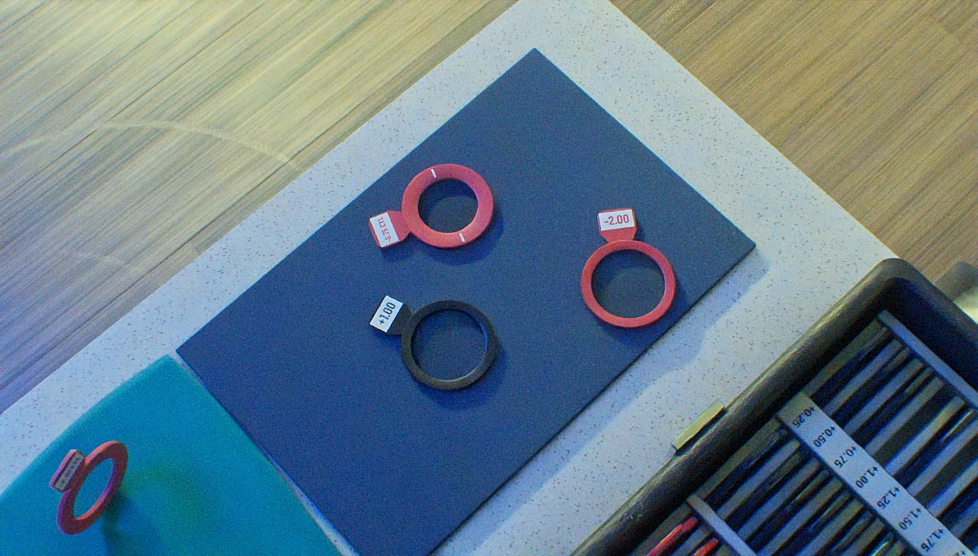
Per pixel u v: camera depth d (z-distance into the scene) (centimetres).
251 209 141.9
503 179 53.7
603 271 52.2
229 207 142.0
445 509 48.8
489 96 55.2
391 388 50.6
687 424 50.1
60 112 146.8
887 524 45.1
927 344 47.9
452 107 55.4
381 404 50.4
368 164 54.5
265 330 51.6
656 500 43.7
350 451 49.7
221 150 144.6
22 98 147.6
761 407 45.0
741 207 53.4
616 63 56.0
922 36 147.9
